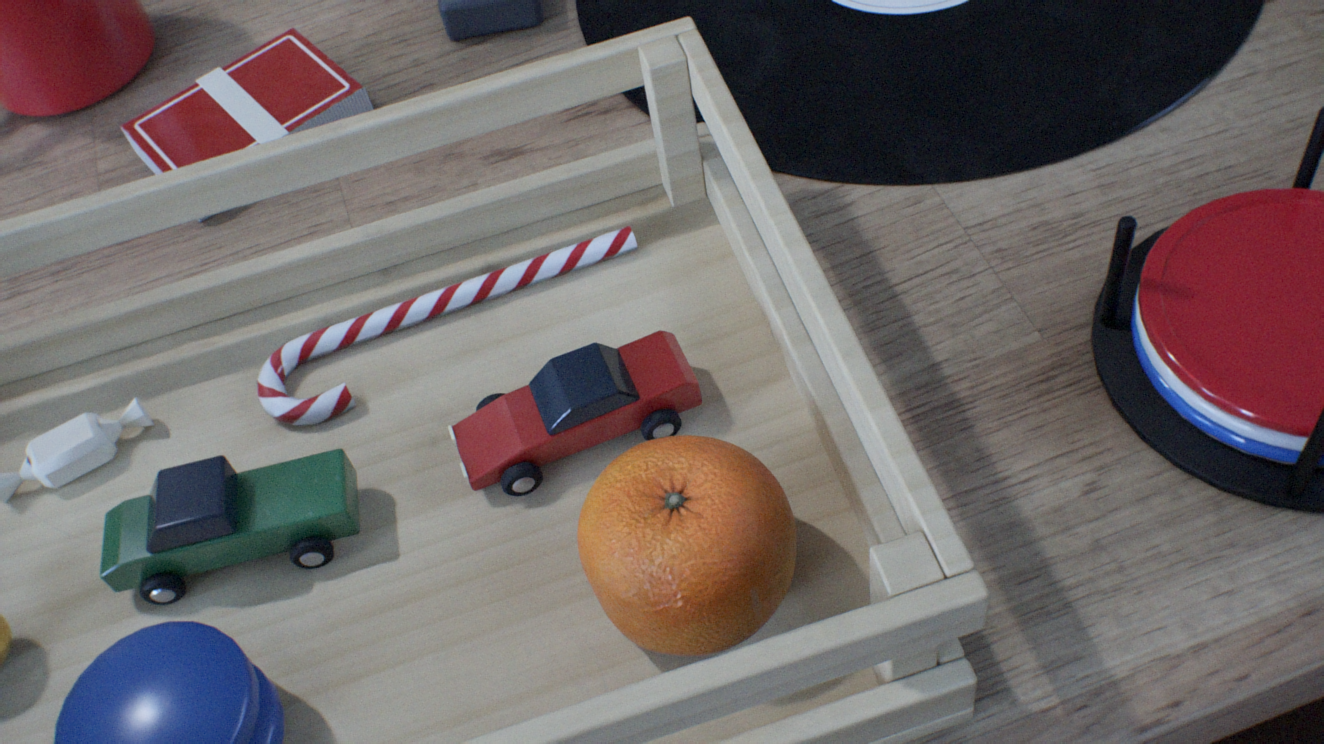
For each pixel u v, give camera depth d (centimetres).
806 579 38.0
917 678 33.8
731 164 41.1
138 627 40.2
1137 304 41.3
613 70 44.4
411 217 47.2
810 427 41.3
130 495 43.4
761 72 53.2
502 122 44.7
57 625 40.6
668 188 47.6
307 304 47.8
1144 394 40.8
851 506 39.2
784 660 29.4
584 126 53.0
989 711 35.6
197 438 44.6
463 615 38.9
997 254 45.7
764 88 52.6
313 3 61.1
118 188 43.0
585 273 46.8
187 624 36.3
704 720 30.4
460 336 45.8
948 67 51.8
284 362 45.1
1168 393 39.9
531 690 37.1
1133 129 48.4
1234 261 41.0
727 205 45.4
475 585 39.4
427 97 43.7
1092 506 39.1
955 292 44.9
